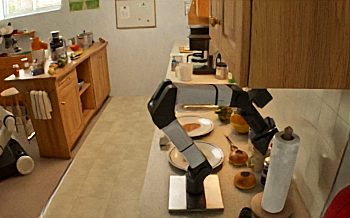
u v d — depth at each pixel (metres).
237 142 1.323
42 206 2.079
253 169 1.100
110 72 4.342
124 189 2.348
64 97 2.673
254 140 0.899
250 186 0.993
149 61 4.257
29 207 2.047
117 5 3.892
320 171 0.798
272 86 0.593
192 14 2.835
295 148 0.740
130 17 3.967
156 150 1.275
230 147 1.260
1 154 2.418
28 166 2.493
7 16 4.159
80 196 2.239
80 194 2.264
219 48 0.934
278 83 0.590
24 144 3.046
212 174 1.096
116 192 2.308
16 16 3.941
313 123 0.868
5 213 1.932
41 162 2.705
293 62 0.568
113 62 4.273
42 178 2.447
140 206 0.929
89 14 3.958
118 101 4.289
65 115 2.699
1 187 2.251
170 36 4.089
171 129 0.821
